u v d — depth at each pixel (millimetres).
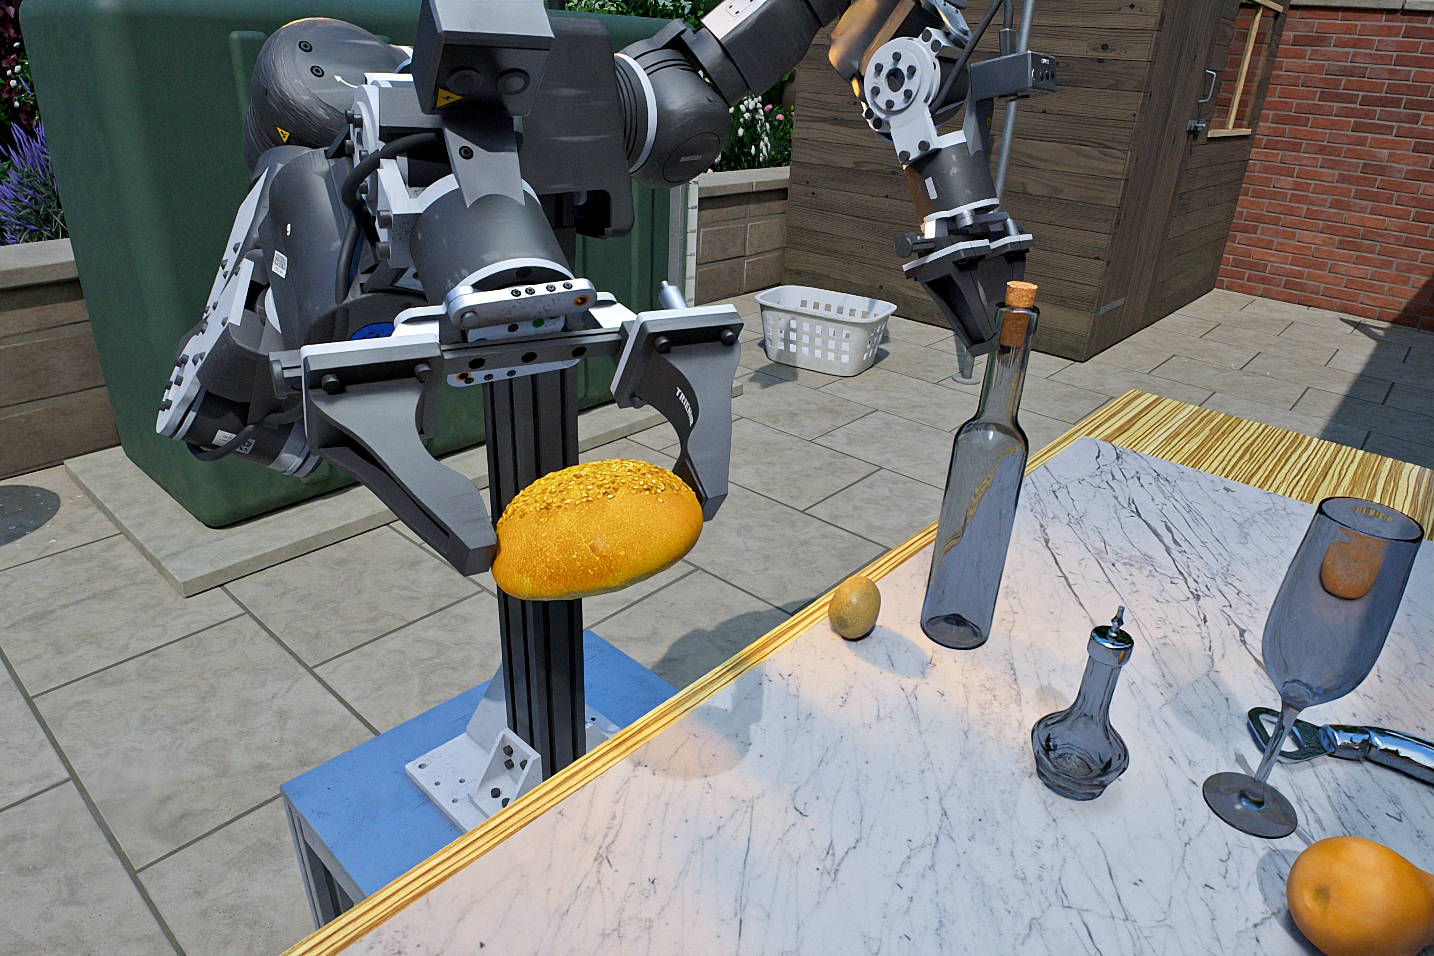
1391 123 4951
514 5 305
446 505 272
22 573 2146
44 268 2482
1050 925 482
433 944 456
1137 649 722
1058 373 3975
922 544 869
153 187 1887
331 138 536
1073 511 946
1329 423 3567
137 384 2231
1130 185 3838
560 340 333
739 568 2339
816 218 4857
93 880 1373
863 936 472
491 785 958
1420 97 4825
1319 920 451
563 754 949
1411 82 4831
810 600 2218
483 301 309
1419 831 551
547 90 632
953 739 617
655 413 3169
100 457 2643
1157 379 3975
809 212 4875
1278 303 5544
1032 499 968
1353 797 577
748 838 530
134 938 1288
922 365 3985
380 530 2431
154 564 2187
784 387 3628
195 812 1513
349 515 2392
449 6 293
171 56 1827
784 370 3826
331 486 2465
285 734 1700
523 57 310
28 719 1691
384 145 342
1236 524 936
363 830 920
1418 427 3584
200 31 1852
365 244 385
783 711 636
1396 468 1103
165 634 1962
